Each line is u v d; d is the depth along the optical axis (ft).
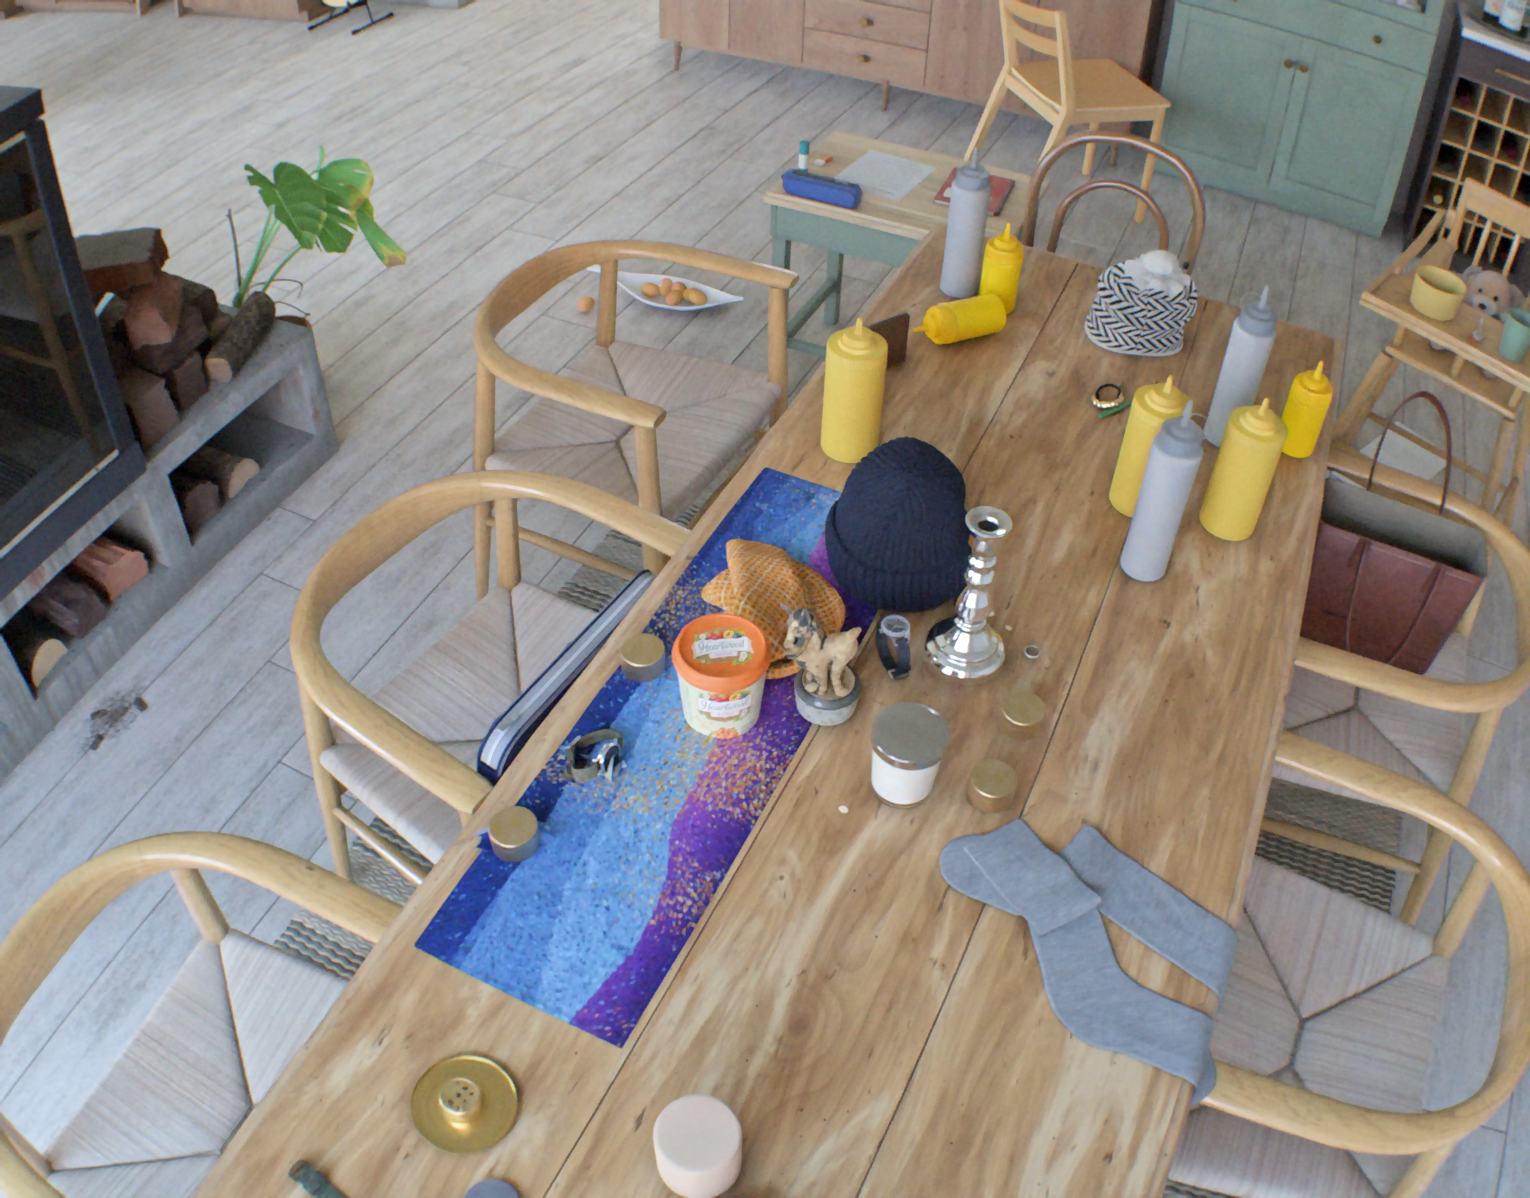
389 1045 3.893
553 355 11.252
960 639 5.127
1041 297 7.457
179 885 4.783
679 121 15.201
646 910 4.334
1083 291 7.547
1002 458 6.274
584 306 11.696
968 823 4.659
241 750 7.859
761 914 4.346
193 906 4.921
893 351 6.751
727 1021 4.038
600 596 8.993
